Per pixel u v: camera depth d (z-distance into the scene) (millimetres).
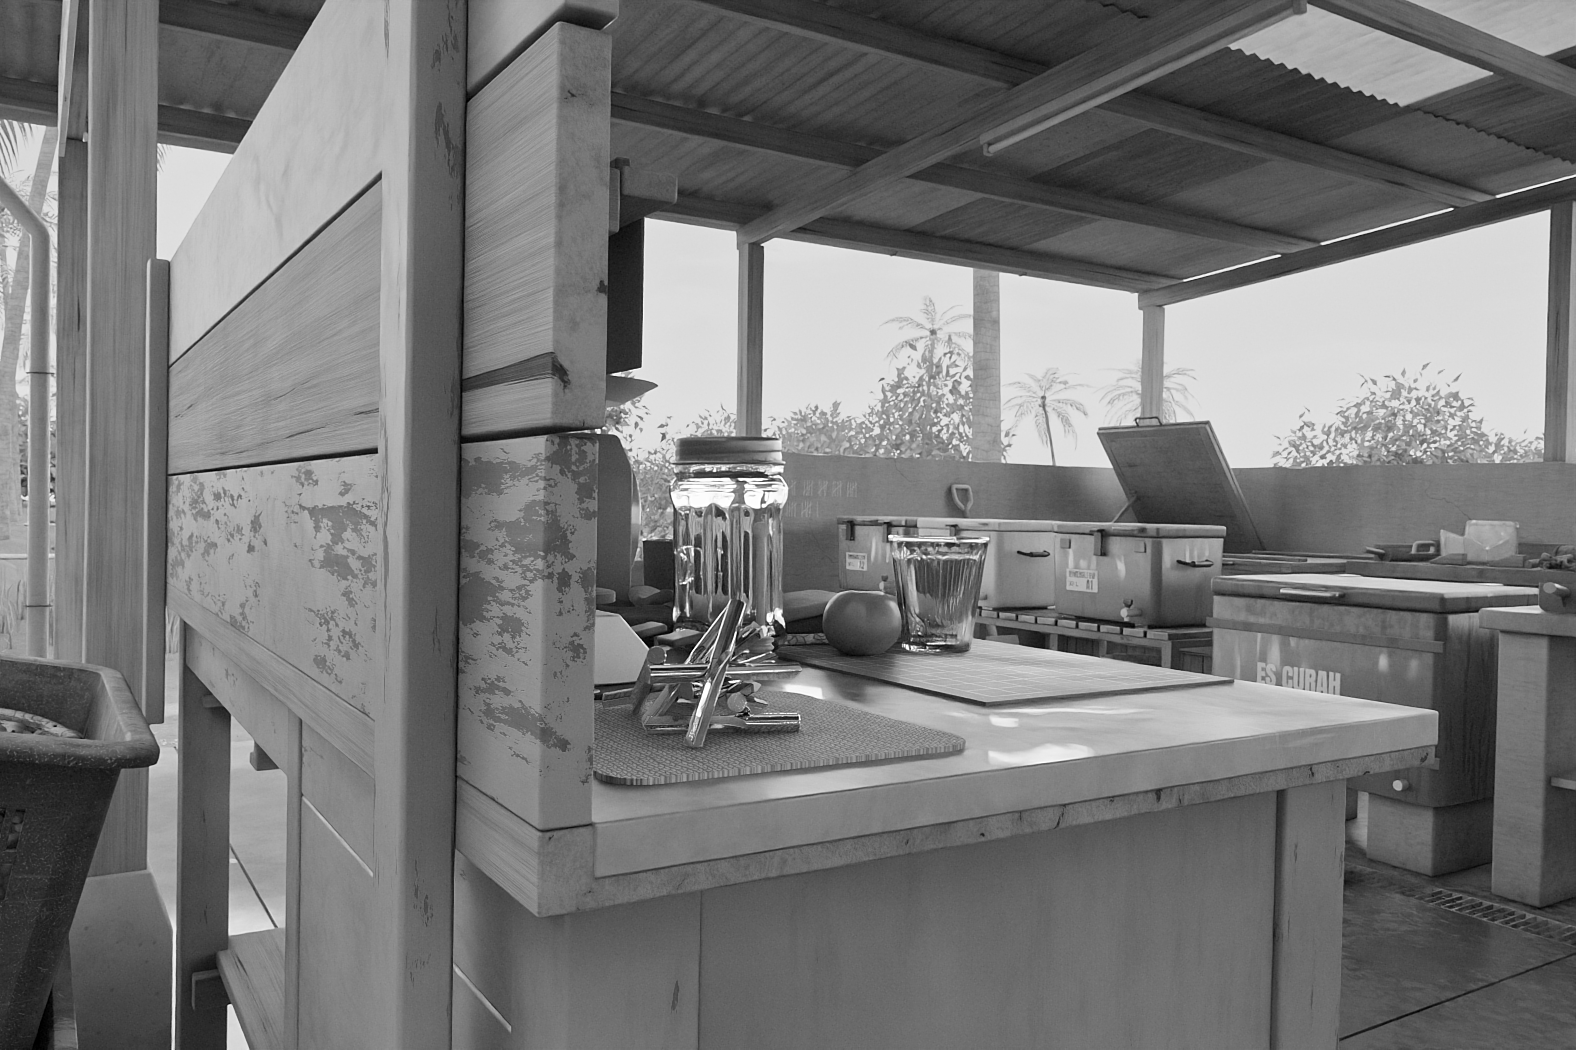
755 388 5486
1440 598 3072
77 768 1063
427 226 517
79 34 3288
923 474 6019
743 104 4415
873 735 628
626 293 588
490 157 498
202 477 1331
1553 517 5059
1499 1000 2348
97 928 1796
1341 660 3300
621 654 778
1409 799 3135
